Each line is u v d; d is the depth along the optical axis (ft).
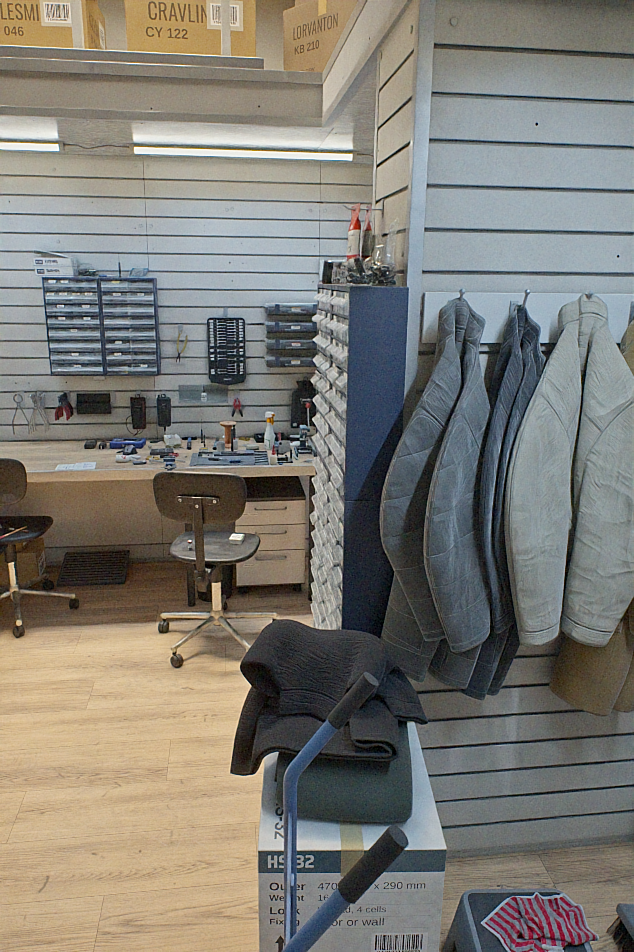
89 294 12.964
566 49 5.413
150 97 9.701
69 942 6.485
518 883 7.172
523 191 5.665
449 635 5.819
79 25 9.634
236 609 12.964
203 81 9.729
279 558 13.116
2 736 9.347
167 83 9.680
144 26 10.316
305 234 13.609
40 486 14.307
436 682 6.840
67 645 11.646
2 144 11.307
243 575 13.239
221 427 14.442
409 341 5.877
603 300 5.943
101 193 12.961
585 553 5.757
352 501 6.137
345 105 8.775
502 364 5.807
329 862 4.868
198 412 14.297
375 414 5.946
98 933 6.576
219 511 10.310
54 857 7.424
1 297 13.235
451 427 5.415
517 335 5.710
